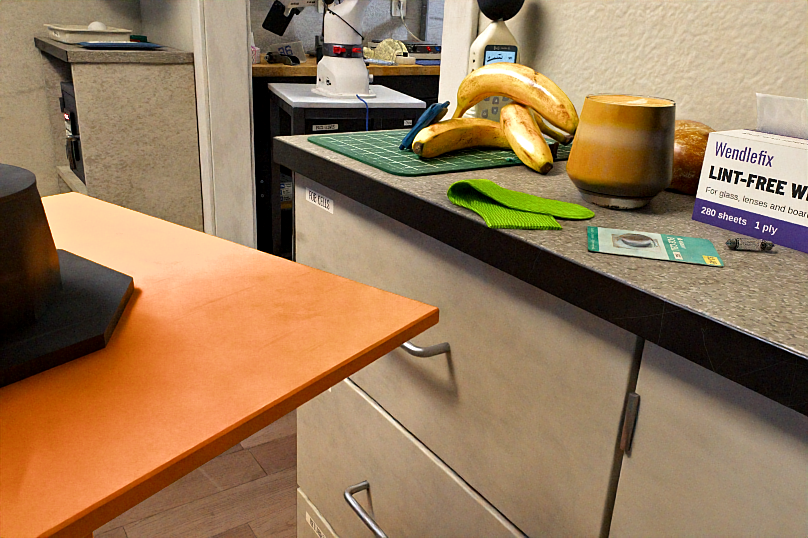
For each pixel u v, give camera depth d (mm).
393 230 689
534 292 534
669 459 453
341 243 786
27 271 382
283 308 448
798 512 387
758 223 531
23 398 336
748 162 530
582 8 858
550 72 917
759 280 447
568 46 886
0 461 291
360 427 821
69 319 398
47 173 2471
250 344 399
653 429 460
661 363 446
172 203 2181
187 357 381
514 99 769
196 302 450
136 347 389
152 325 416
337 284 491
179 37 2165
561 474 542
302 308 449
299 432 984
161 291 464
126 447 303
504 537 617
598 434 502
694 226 558
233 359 381
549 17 904
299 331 417
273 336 410
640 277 441
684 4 746
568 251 484
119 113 2011
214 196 2132
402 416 734
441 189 635
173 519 1493
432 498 709
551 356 529
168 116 2090
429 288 653
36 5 2296
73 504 268
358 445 833
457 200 588
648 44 789
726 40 714
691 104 757
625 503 491
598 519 516
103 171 2037
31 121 2392
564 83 901
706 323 390
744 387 401
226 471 1651
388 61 2608
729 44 712
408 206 621
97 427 316
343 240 781
